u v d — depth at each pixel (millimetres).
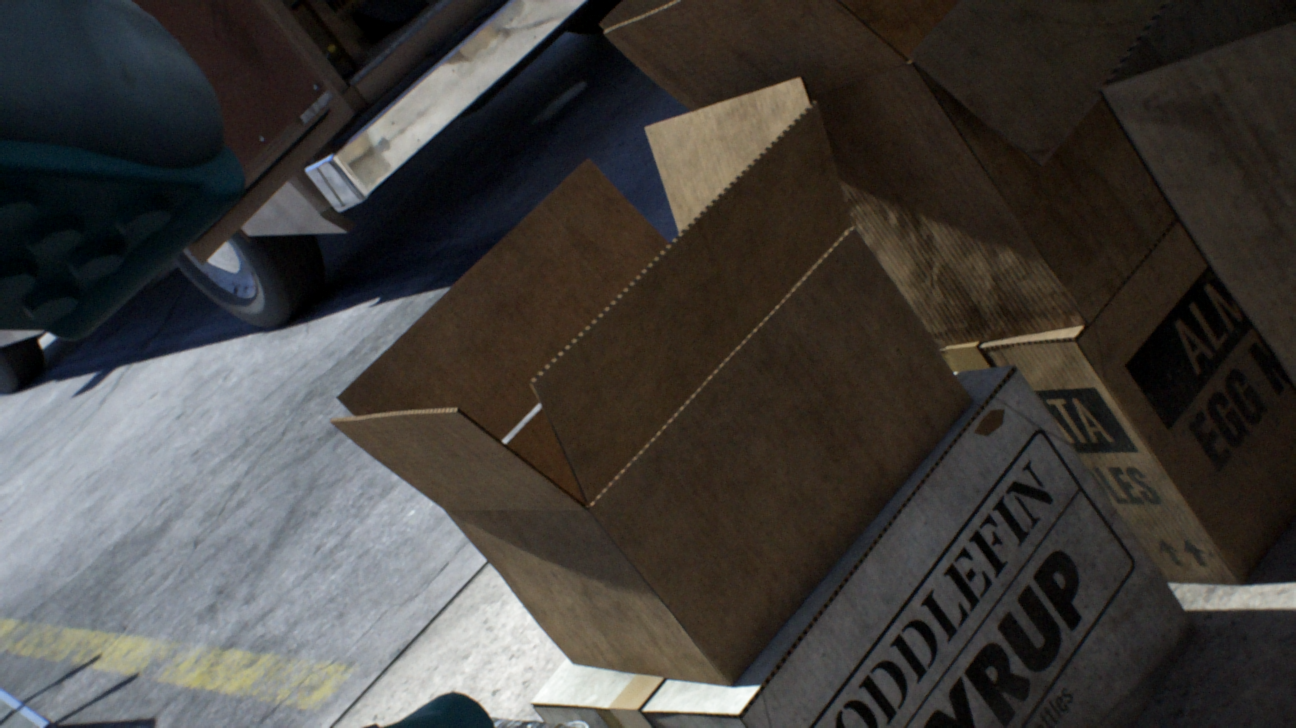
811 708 1681
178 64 106
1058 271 1845
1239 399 1963
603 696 1825
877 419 1776
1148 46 916
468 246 5434
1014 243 1851
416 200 6493
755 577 1702
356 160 5093
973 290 1937
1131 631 1895
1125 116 901
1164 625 1921
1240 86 846
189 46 4739
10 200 96
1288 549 1959
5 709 3832
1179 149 894
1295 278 903
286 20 5211
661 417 1658
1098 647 1870
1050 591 1844
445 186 6370
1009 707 1802
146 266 108
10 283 103
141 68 103
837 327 1759
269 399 5455
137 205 103
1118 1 1857
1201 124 875
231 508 4742
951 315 1985
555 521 1695
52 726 3586
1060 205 1854
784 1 1772
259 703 3495
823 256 1833
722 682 1690
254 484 4790
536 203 5334
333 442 4639
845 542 1751
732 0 1807
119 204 102
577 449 1592
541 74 6941
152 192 103
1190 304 1935
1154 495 1950
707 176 1931
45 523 6031
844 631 1707
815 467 1740
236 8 4876
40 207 99
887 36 2159
